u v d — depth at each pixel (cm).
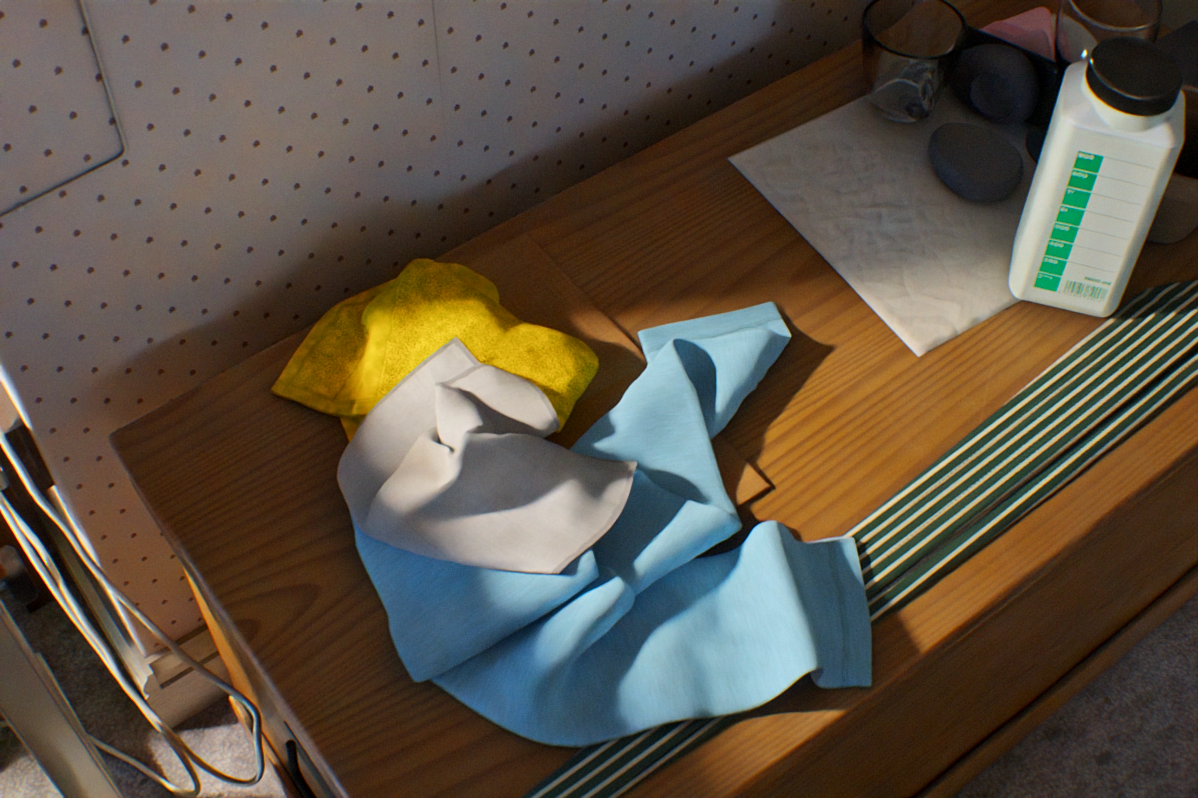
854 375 112.6
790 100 130.7
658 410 107.2
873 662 98.4
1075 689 149.9
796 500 106.0
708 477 105.8
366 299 116.4
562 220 122.1
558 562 97.5
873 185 124.4
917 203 123.2
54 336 108.6
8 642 108.0
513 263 118.9
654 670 96.5
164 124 102.1
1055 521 104.8
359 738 95.3
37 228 101.0
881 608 100.6
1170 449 108.4
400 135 117.5
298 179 113.8
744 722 95.9
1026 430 109.0
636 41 127.3
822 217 122.2
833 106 130.2
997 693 130.8
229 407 111.0
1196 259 119.7
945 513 104.8
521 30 117.8
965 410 110.6
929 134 128.1
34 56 91.6
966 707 126.4
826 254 119.8
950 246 120.3
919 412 110.6
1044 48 125.3
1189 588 154.3
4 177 96.3
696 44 132.6
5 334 105.4
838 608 99.8
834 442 109.0
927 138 127.8
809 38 142.5
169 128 102.6
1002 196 121.9
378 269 126.7
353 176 117.3
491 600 97.7
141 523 129.4
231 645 123.6
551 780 93.2
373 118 114.4
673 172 125.3
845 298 117.1
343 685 97.6
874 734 112.0
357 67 109.8
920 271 118.7
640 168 125.6
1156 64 100.3
